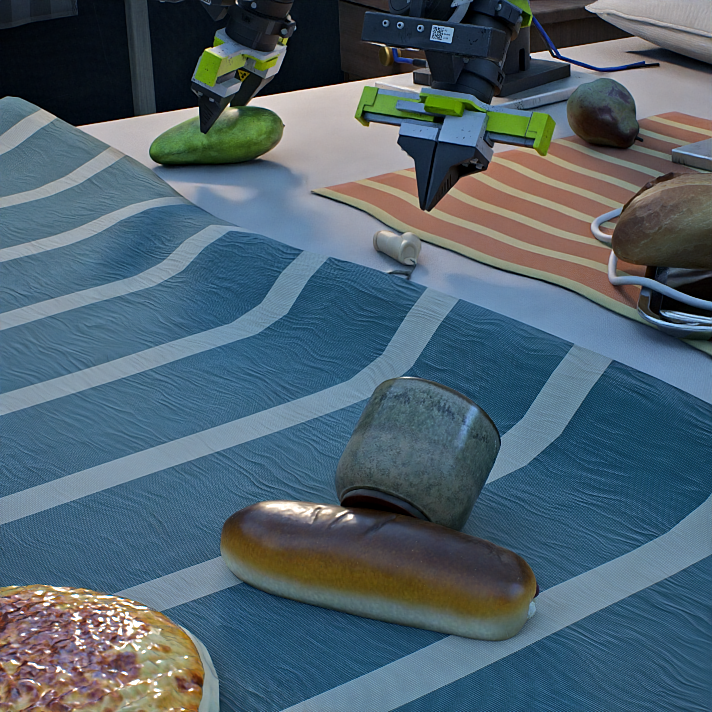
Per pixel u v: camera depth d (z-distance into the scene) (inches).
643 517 39.61
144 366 49.97
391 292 49.82
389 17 56.88
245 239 56.69
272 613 36.36
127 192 65.66
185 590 37.44
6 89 137.10
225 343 51.36
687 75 83.75
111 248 60.24
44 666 31.90
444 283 56.32
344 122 77.53
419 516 37.13
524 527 39.56
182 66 144.09
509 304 54.22
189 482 42.54
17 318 54.30
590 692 32.99
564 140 72.60
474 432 37.97
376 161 71.09
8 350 51.66
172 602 36.96
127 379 49.09
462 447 37.67
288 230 62.49
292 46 148.39
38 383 49.08
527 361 44.78
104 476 43.06
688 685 32.99
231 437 44.99
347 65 114.54
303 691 33.47
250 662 34.56
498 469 42.44
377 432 37.74
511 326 45.96
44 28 137.00
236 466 43.31
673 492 40.04
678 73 84.25
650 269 54.46
